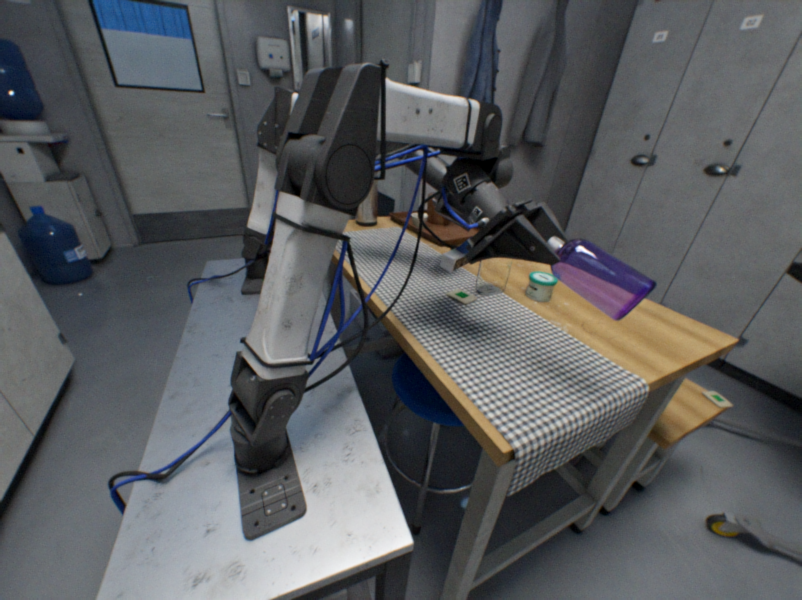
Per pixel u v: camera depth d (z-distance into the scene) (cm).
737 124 147.0
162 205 284.7
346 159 30.1
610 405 47.0
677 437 81.5
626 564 93.4
